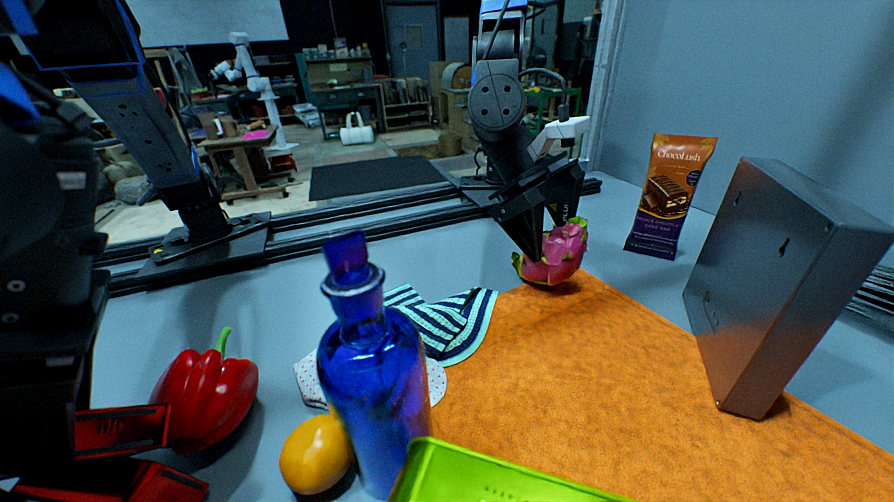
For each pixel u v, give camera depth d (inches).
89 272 7.70
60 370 6.90
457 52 320.38
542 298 18.73
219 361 12.39
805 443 11.35
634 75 30.51
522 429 12.36
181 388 11.31
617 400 13.16
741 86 23.05
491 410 13.08
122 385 15.17
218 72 193.15
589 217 27.46
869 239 8.42
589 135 35.73
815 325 9.82
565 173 17.43
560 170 16.59
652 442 11.70
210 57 266.63
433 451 7.30
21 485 8.89
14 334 6.40
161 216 127.25
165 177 19.16
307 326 17.98
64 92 192.83
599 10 205.85
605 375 14.18
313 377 14.36
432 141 209.22
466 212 27.53
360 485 11.16
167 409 10.17
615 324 16.71
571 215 18.28
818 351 14.81
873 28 17.03
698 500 10.13
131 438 9.24
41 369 6.78
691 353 14.92
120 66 13.83
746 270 12.42
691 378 13.82
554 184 18.21
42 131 5.91
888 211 17.99
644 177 31.97
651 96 29.44
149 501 8.97
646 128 30.60
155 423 9.80
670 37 26.76
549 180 18.33
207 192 22.07
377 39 298.93
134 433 9.33
